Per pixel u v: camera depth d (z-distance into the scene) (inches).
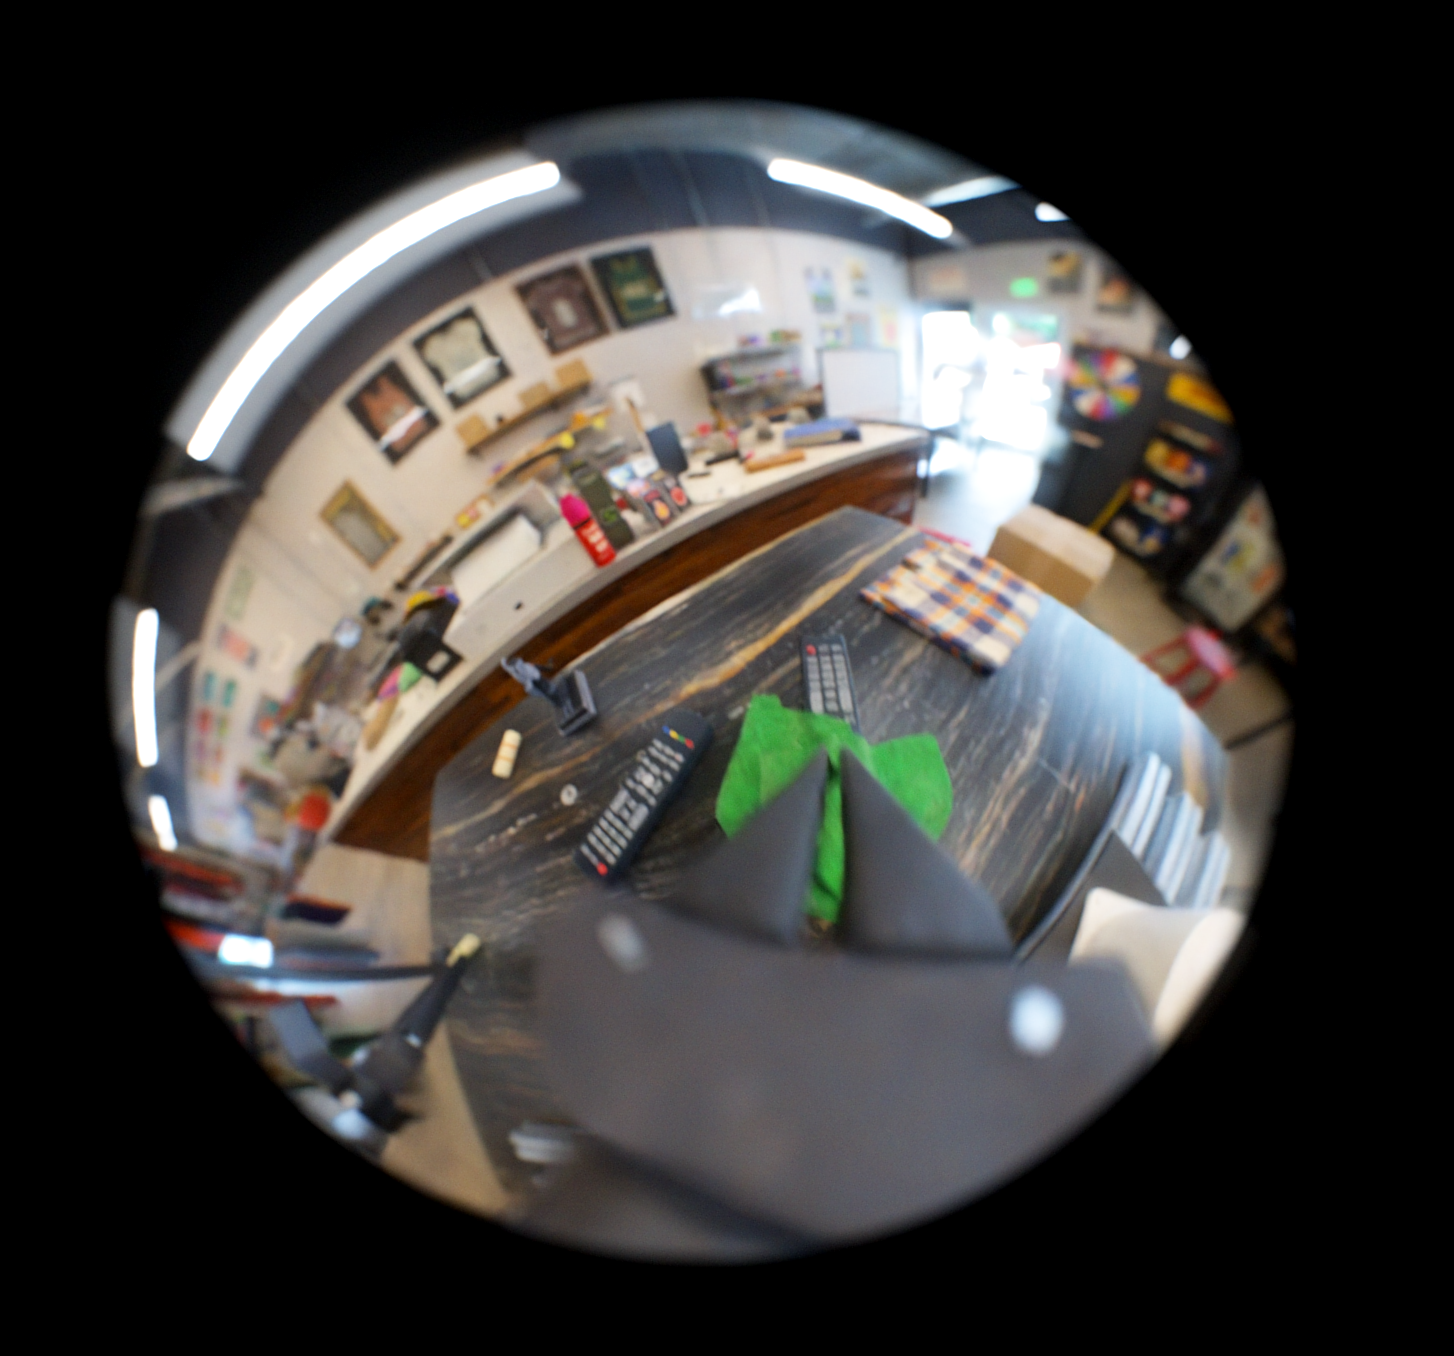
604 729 13.37
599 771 12.02
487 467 65.76
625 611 26.55
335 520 42.43
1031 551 26.04
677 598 17.75
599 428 68.15
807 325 64.23
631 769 11.57
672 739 10.70
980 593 9.82
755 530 27.14
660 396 74.62
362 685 80.64
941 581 11.21
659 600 28.03
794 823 3.22
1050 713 6.42
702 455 39.46
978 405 78.36
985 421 57.51
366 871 57.52
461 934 8.50
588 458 80.16
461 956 6.82
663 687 13.67
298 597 44.32
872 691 10.00
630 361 60.93
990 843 5.51
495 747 15.65
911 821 2.68
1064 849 4.09
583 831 10.48
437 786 15.77
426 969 6.37
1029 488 59.80
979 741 7.33
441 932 8.70
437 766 25.82
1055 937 2.45
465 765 15.82
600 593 24.38
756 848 2.82
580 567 21.94
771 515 26.61
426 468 53.90
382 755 21.26
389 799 24.38
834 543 16.19
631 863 9.15
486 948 7.91
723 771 10.26
